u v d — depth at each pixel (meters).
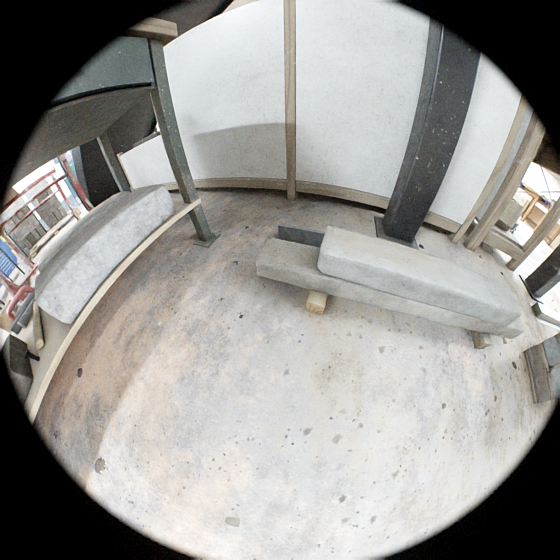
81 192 0.575
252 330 0.381
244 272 0.501
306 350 0.350
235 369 0.320
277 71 0.352
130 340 0.338
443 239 0.644
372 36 0.166
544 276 0.292
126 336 0.343
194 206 0.479
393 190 0.555
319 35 0.209
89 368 0.254
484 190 0.379
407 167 0.413
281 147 0.616
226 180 0.832
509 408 0.147
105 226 0.231
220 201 0.859
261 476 0.177
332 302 0.430
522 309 0.338
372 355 0.333
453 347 0.314
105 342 0.319
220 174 0.804
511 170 0.253
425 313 0.314
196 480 0.153
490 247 0.642
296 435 0.234
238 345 0.356
